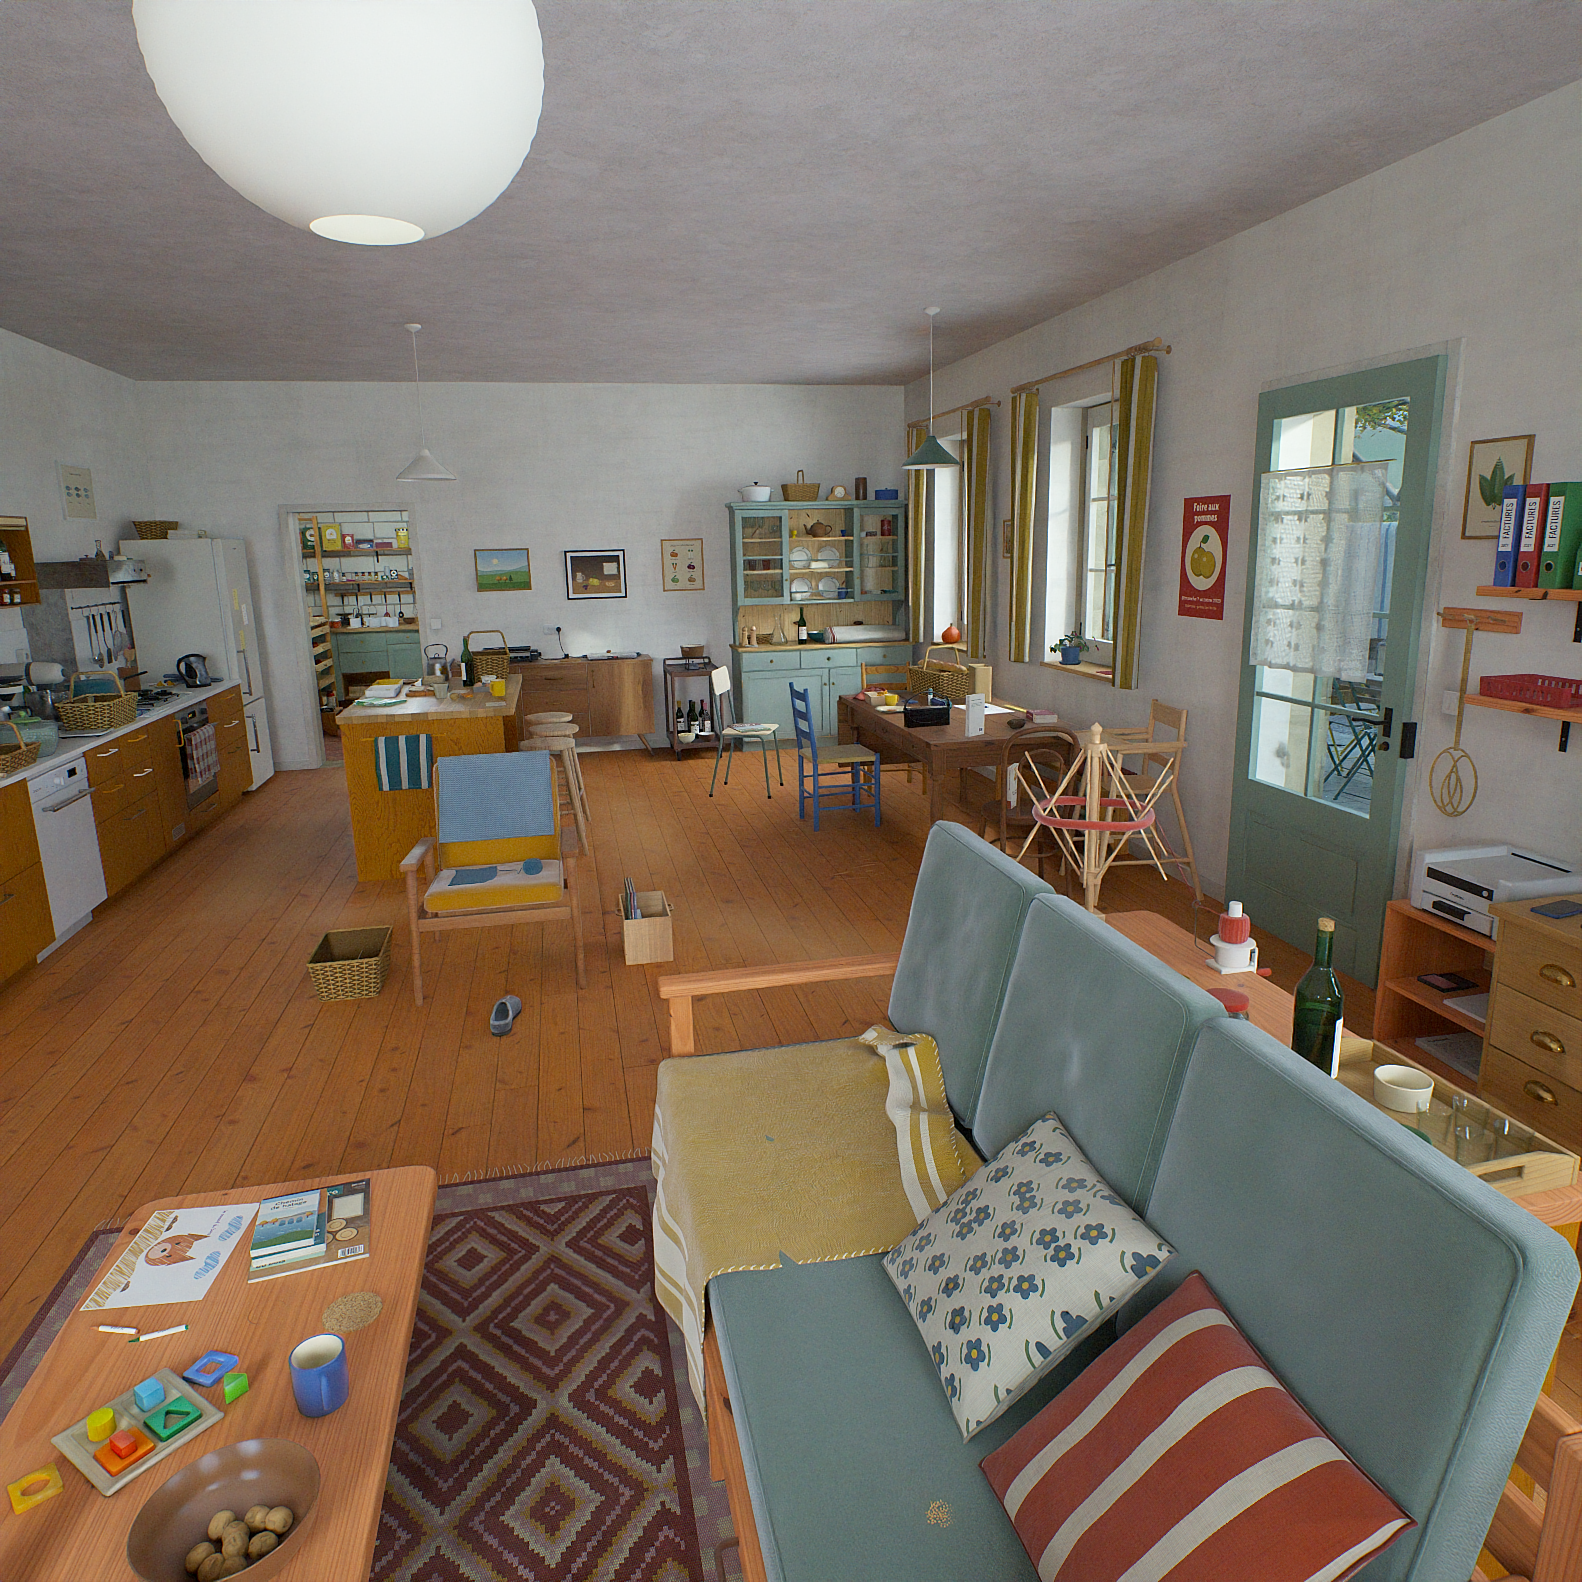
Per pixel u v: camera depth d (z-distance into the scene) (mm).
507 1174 3047
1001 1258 1705
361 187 1354
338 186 1349
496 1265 2652
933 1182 2204
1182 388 5194
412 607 12570
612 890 5536
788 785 7825
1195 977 2318
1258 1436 1262
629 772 8390
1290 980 4242
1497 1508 1224
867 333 6828
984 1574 1379
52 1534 1466
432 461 6376
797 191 4013
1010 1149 1919
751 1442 1613
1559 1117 2754
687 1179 2252
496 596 8843
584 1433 2142
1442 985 3462
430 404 8430
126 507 7633
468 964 4593
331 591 12342
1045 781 6598
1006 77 3047
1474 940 3167
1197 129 3469
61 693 5556
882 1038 2704
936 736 5473
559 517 8819
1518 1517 1195
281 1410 1676
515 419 8588
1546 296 3274
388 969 4544
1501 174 3395
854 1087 2609
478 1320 2463
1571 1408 2147
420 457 6367
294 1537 1371
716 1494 1997
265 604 8477
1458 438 3634
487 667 6803
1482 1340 1123
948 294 5776
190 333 6312
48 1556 1433
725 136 3450
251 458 8237
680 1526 1933
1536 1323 1105
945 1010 2518
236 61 1228
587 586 8971
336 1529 1469
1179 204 4264
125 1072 3692
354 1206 2188
